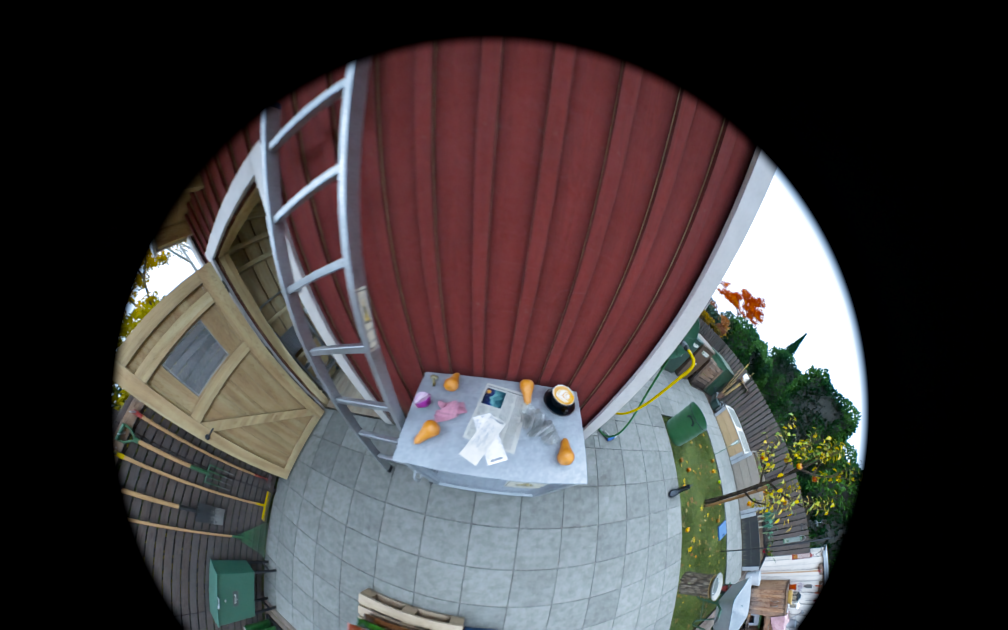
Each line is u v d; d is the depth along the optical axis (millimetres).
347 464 1245
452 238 352
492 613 706
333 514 976
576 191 175
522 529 1104
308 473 1112
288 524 757
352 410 1542
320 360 515
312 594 441
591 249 306
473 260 403
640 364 633
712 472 1217
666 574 656
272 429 830
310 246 245
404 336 679
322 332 603
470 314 598
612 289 406
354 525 973
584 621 586
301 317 351
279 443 923
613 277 370
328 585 575
